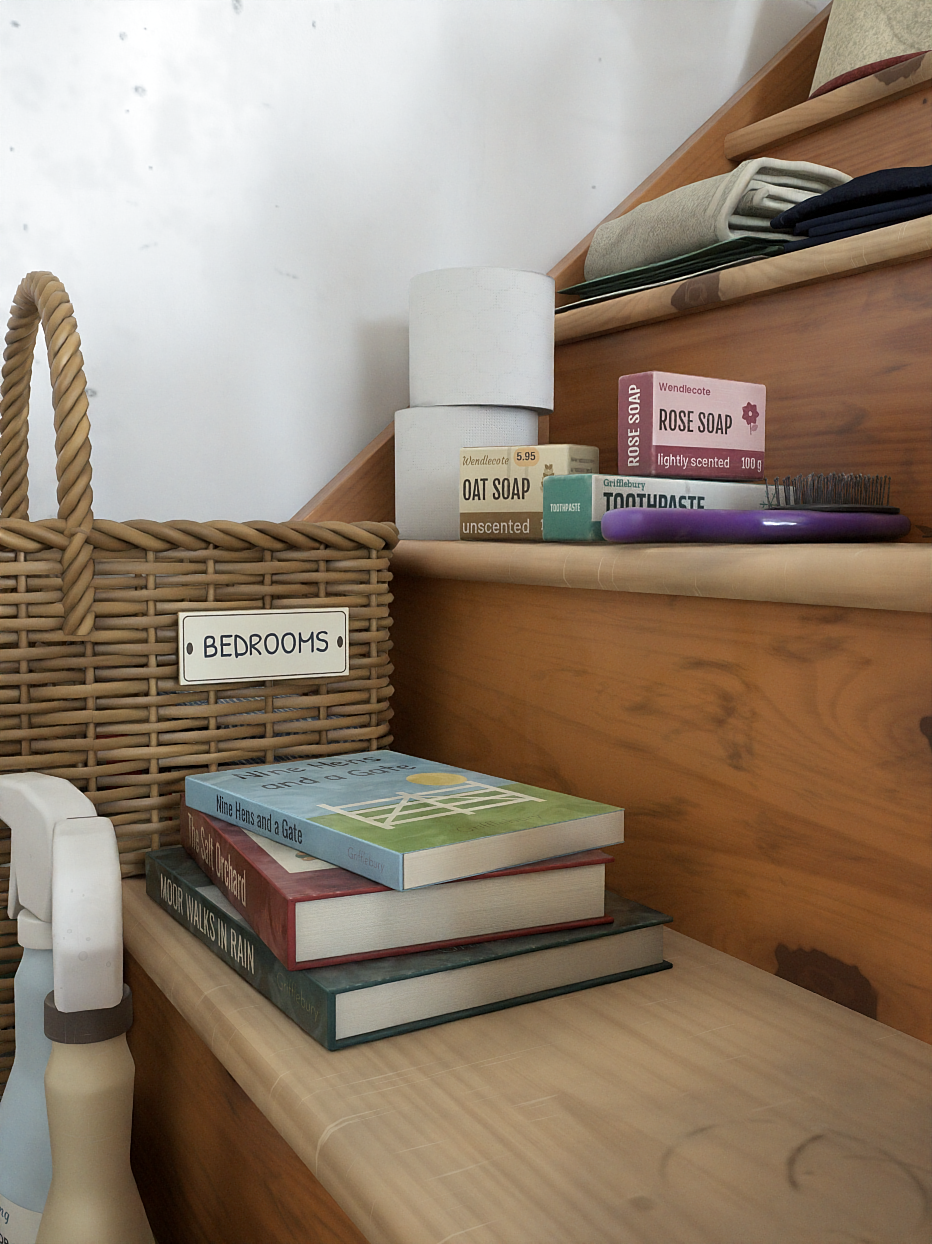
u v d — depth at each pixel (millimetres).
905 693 474
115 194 909
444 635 804
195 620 688
